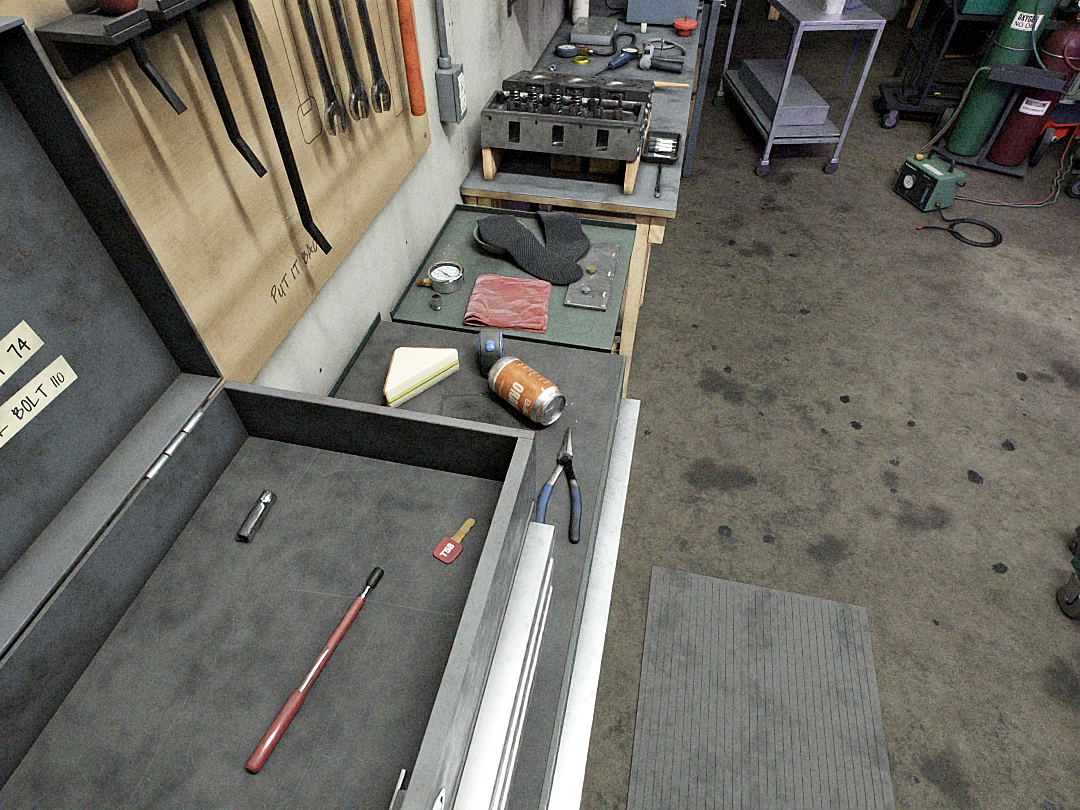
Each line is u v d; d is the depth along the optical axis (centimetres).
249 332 81.3
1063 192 335.4
